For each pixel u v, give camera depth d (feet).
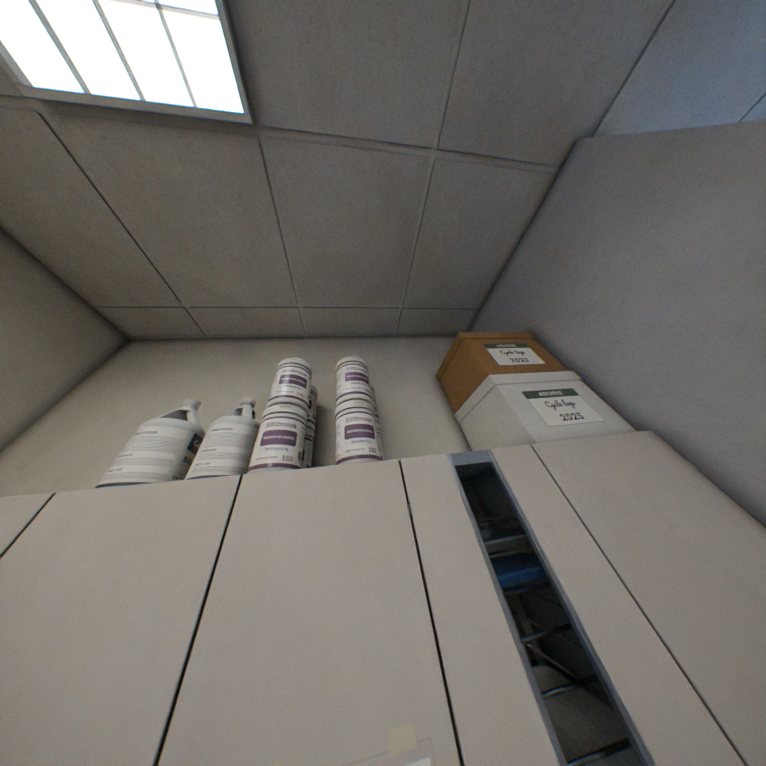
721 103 2.093
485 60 1.732
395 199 2.434
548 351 2.644
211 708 0.705
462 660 0.822
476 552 1.071
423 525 1.139
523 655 0.839
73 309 2.785
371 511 1.167
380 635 0.852
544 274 2.649
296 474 1.273
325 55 1.626
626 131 2.184
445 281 3.380
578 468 1.441
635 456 1.543
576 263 2.274
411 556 1.041
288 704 0.723
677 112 2.111
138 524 1.039
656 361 1.706
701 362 1.483
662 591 1.012
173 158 1.959
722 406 1.403
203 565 0.956
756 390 1.280
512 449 1.508
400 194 2.402
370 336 4.164
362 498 1.210
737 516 1.290
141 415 2.570
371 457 1.517
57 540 0.970
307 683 0.757
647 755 0.700
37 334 2.441
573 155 2.245
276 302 3.312
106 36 1.452
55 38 1.413
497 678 0.797
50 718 0.666
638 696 0.788
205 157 1.981
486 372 2.215
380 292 3.401
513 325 3.185
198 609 0.861
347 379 2.030
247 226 2.465
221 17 1.411
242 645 0.805
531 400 1.966
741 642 0.907
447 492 1.269
